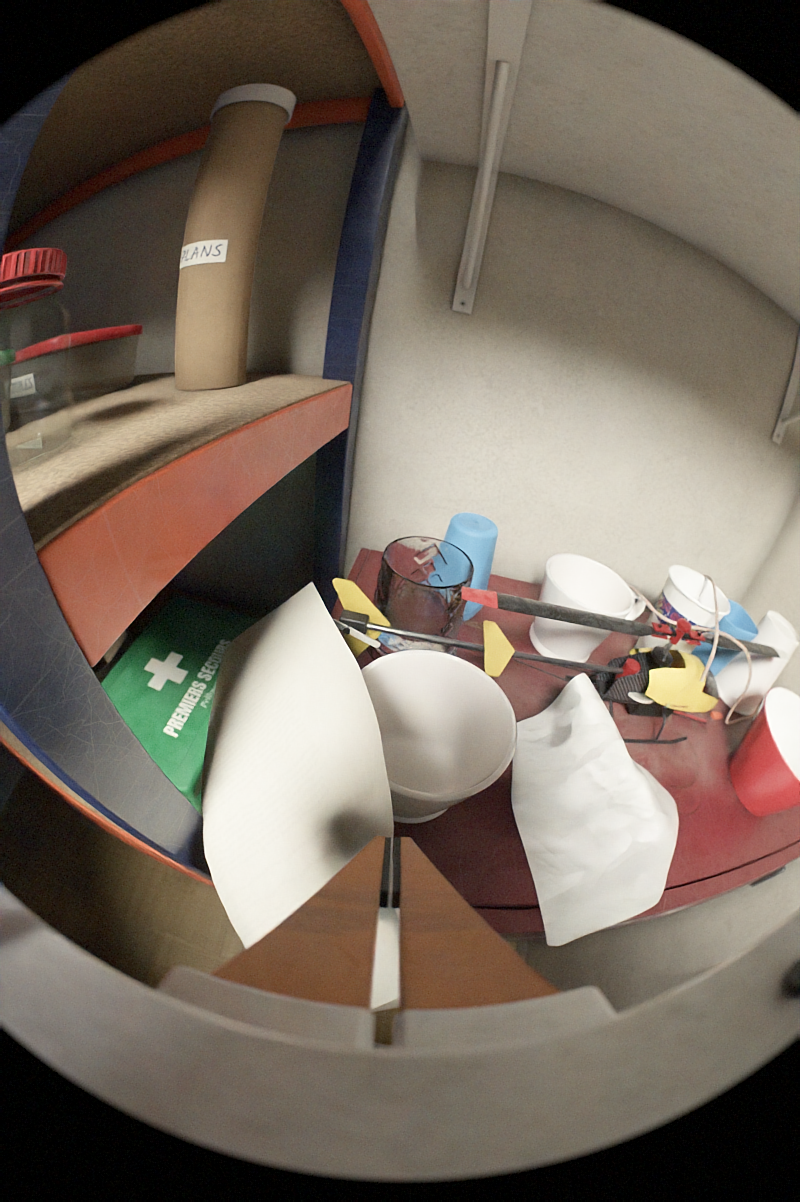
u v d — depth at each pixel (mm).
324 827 149
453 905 58
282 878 138
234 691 233
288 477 452
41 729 65
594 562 373
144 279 300
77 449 122
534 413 368
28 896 398
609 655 379
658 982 238
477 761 215
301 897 131
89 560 85
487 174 156
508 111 106
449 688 240
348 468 401
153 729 301
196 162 201
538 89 72
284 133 189
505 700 209
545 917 159
